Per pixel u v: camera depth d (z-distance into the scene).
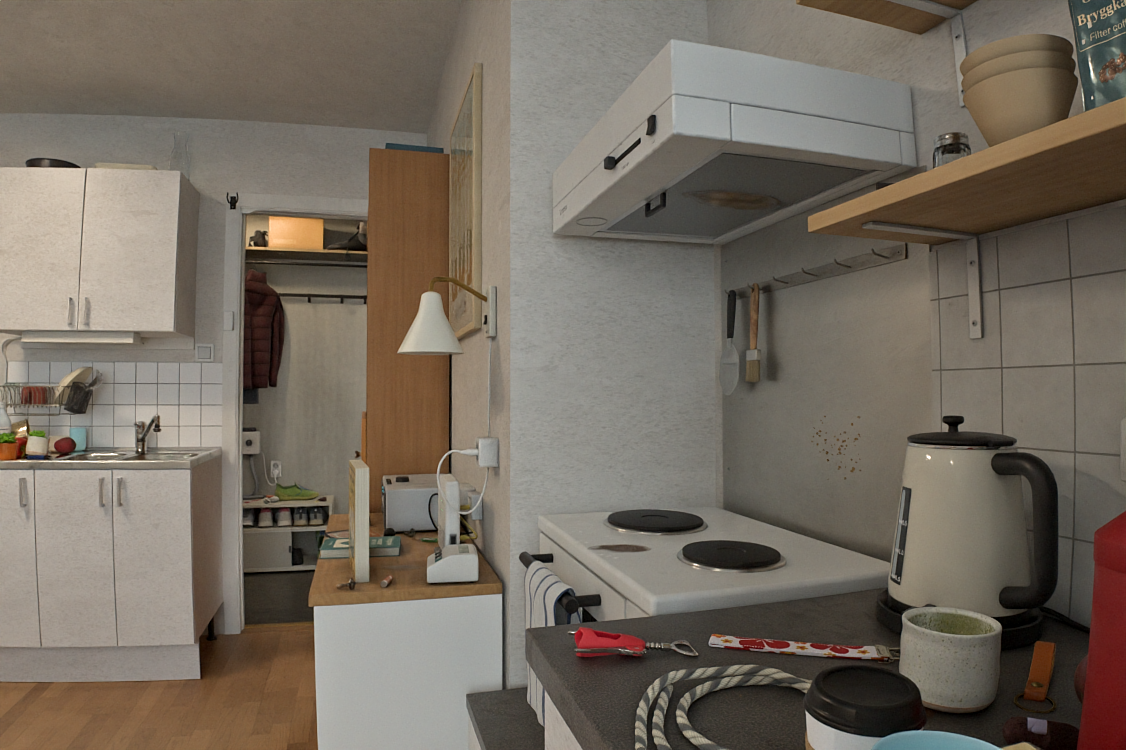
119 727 2.102
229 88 2.791
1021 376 0.767
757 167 0.964
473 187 1.746
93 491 2.412
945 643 0.509
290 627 3.175
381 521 2.065
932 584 0.679
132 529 2.445
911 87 0.942
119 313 2.670
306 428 4.533
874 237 0.866
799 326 1.209
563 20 1.446
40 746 1.915
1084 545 0.678
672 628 0.745
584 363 1.435
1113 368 0.652
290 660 2.781
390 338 2.272
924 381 0.924
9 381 2.840
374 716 1.333
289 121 3.180
